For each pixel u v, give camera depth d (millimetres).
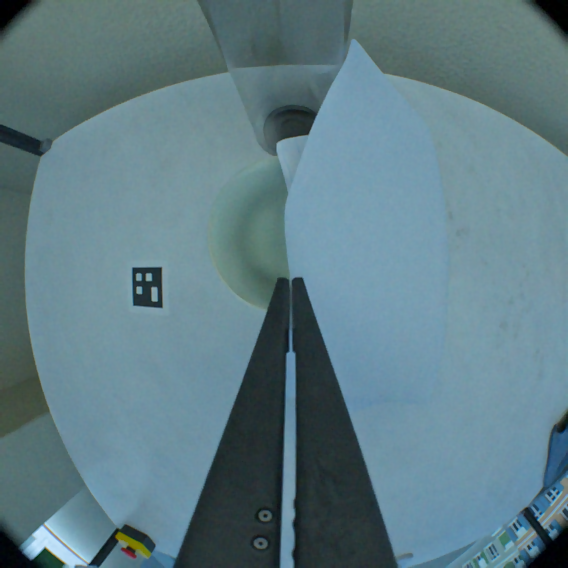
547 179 150
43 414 450
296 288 94
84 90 224
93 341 210
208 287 193
